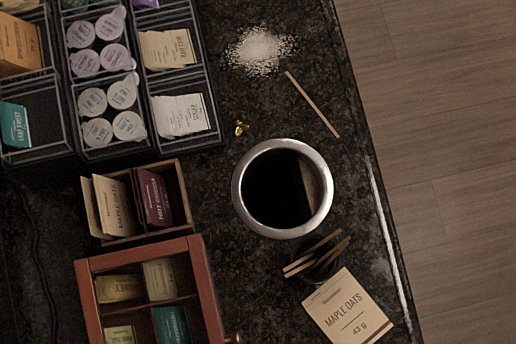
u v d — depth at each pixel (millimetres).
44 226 1277
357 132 1314
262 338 1239
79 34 1236
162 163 1234
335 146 1309
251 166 1324
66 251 1268
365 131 1323
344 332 1231
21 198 1279
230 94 1328
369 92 2287
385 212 1292
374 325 1234
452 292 2159
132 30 1275
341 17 2339
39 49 1187
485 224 2202
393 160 2242
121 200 1230
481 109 2277
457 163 2241
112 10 1283
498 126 2266
